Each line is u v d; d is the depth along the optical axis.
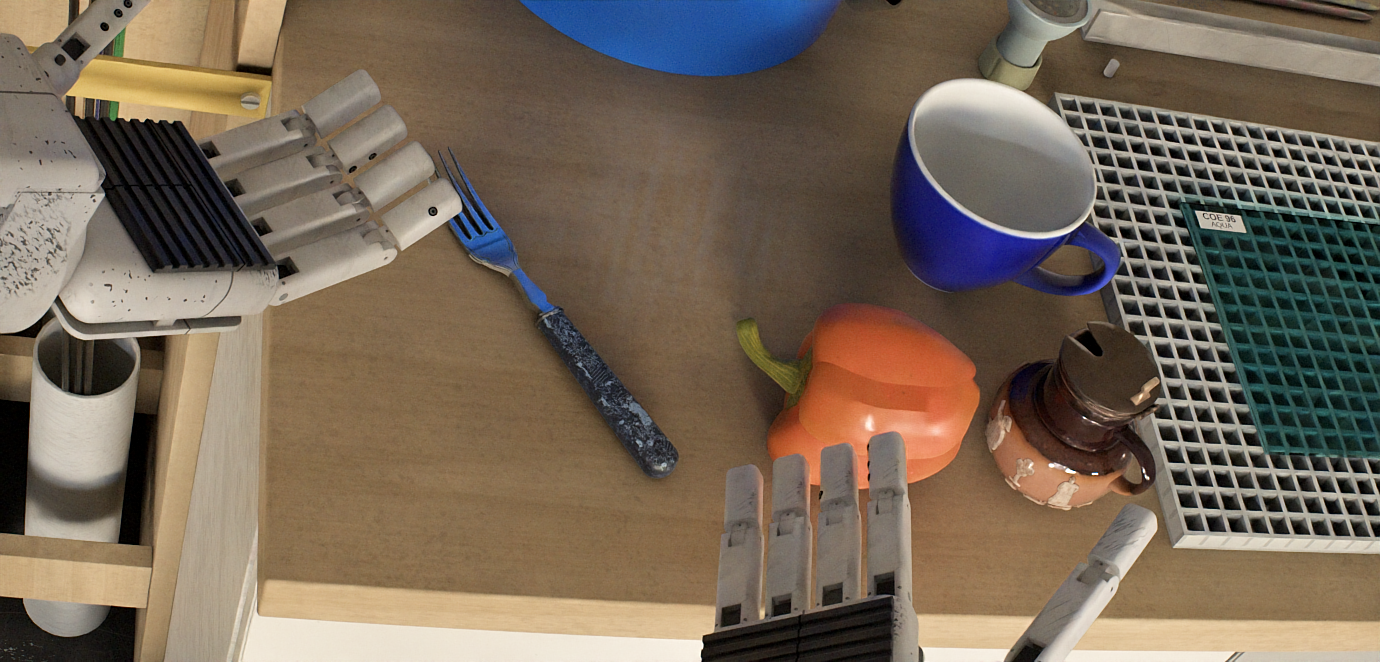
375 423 0.800
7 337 1.374
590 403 0.844
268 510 0.756
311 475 0.773
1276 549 0.919
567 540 0.795
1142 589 0.878
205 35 1.317
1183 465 0.921
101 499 1.368
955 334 0.943
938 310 0.949
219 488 1.000
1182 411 0.953
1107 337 0.866
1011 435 0.871
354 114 0.750
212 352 1.113
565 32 0.985
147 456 1.561
